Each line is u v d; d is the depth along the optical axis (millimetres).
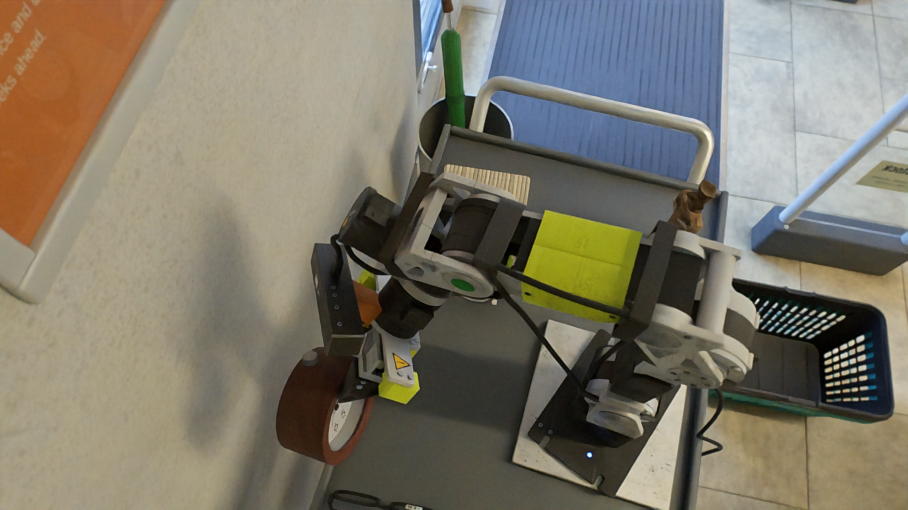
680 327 421
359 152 1188
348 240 527
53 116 391
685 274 444
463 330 857
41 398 436
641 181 963
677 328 420
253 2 637
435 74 2061
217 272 676
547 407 792
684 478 777
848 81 2177
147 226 525
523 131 2067
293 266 929
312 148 910
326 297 539
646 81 2163
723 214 923
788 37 2263
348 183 1151
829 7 2329
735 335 464
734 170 2015
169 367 611
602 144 2048
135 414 565
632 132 2070
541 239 471
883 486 1605
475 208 484
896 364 1744
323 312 537
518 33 2252
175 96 529
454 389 822
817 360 1711
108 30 425
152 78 471
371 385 580
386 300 573
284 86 761
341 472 776
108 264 482
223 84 608
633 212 939
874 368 1512
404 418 805
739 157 2036
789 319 1657
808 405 1442
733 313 470
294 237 908
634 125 2082
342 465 780
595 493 769
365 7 1039
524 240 477
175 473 670
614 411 650
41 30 368
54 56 382
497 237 465
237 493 878
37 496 452
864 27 2287
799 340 1730
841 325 1628
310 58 830
